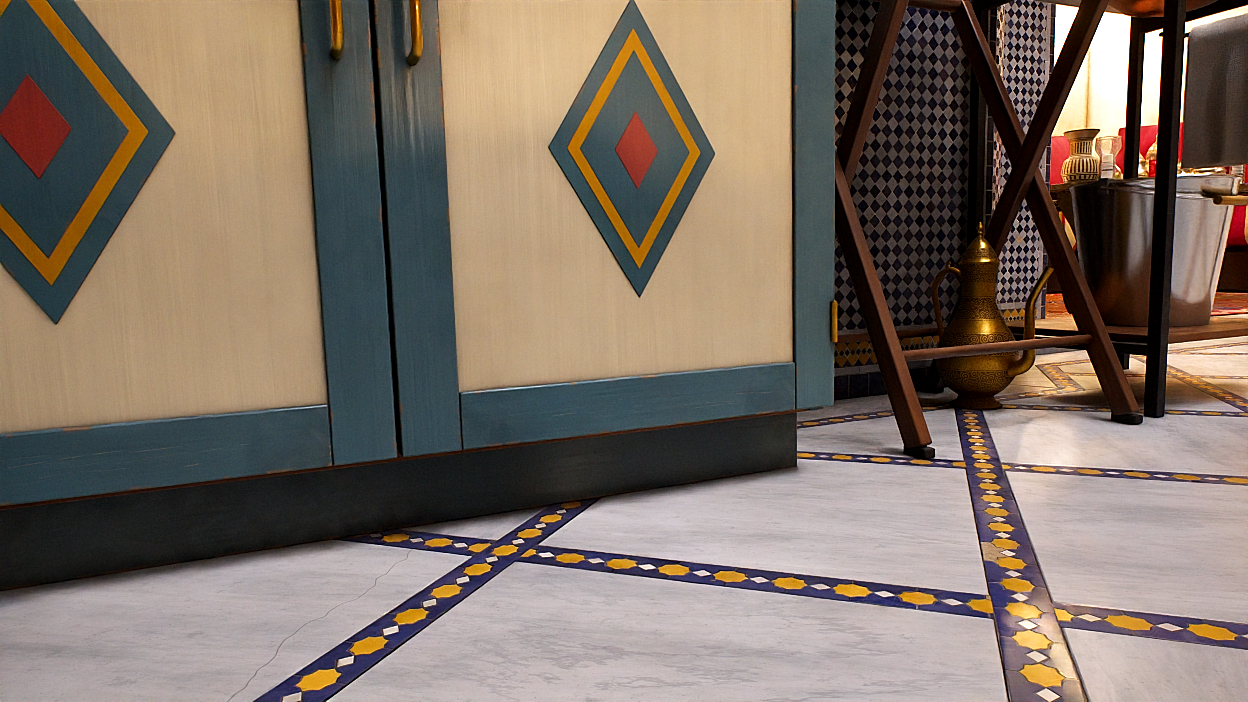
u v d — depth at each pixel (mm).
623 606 629
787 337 961
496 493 873
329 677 531
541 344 831
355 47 723
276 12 699
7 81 624
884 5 1095
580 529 817
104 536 722
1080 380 1686
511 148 798
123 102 657
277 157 710
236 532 767
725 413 927
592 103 827
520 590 666
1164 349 1276
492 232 798
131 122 661
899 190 1543
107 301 667
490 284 802
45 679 538
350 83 724
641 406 880
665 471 960
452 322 784
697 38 872
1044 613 597
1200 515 807
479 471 863
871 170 1510
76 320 660
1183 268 1413
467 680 522
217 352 706
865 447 1138
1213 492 882
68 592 688
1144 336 1314
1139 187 1409
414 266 764
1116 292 1475
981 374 1361
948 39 1558
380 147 754
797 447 1149
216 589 685
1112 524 787
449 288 780
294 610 638
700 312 907
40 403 655
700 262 901
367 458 763
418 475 835
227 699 506
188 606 651
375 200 743
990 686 497
